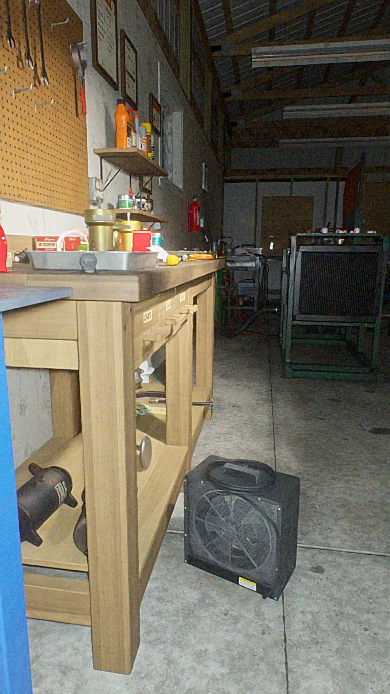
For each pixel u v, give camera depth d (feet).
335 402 9.186
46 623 3.693
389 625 3.700
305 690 3.146
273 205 26.632
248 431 7.670
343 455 6.791
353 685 3.185
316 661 3.370
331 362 12.518
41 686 3.160
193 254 6.426
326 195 26.086
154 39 10.223
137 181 9.329
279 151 32.803
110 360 2.752
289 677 3.241
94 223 3.248
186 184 15.055
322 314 10.880
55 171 5.524
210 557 4.273
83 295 2.521
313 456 6.750
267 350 13.977
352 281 10.630
